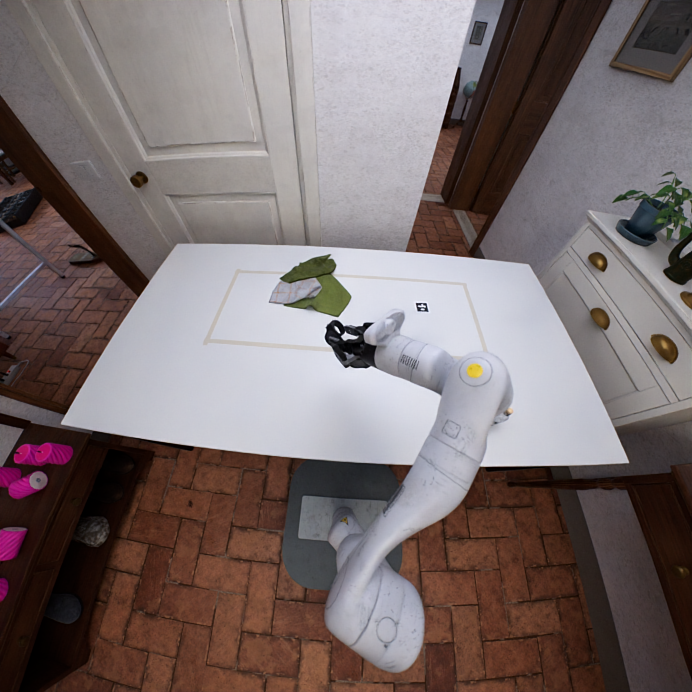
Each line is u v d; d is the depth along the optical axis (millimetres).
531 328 830
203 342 769
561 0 1288
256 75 641
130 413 630
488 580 936
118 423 612
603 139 934
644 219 639
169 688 705
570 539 1008
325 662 785
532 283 968
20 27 474
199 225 1124
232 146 829
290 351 757
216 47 583
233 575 938
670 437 686
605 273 754
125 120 733
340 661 788
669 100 659
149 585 892
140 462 1105
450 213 2650
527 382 710
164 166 875
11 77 577
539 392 691
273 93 681
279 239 1196
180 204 1027
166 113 723
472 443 248
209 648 790
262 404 660
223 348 758
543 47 1455
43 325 1664
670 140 677
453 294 913
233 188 960
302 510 852
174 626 821
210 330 795
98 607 825
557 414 652
